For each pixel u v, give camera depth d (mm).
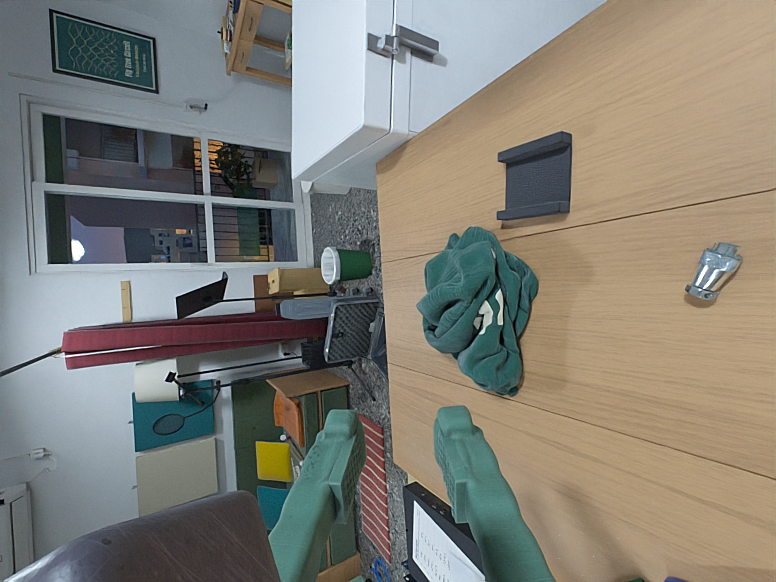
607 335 406
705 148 323
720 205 316
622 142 382
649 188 363
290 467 3119
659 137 353
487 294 467
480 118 556
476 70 776
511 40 819
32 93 2601
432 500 755
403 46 678
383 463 2459
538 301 482
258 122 3471
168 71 3073
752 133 296
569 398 450
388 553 2462
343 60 728
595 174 409
